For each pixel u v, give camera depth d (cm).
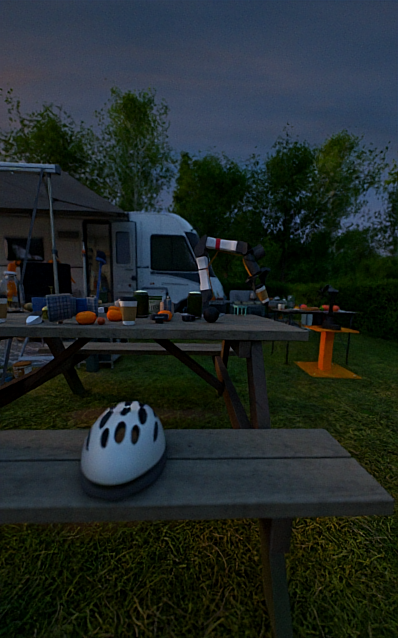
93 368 231.7
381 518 84.1
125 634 53.9
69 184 274.8
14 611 57.1
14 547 71.3
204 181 1362.4
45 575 64.8
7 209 443.2
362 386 212.5
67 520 42.3
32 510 41.7
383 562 70.0
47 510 41.8
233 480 48.6
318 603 59.9
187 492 45.4
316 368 259.7
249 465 53.1
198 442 61.0
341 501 44.4
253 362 77.6
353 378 232.0
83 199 344.5
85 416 149.3
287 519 44.6
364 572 66.7
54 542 73.5
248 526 79.3
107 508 42.3
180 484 47.3
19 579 63.6
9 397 104.9
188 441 61.4
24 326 74.3
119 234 457.3
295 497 44.8
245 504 43.5
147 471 44.5
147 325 83.0
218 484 47.5
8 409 156.1
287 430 67.5
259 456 56.4
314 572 66.6
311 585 64.0
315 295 683.5
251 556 70.8
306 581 64.8
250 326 87.0
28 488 45.5
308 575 66.2
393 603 60.6
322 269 1074.7
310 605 59.3
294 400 180.0
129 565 67.7
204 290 127.7
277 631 52.8
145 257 474.2
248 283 124.8
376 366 276.5
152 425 50.7
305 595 61.3
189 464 53.0
